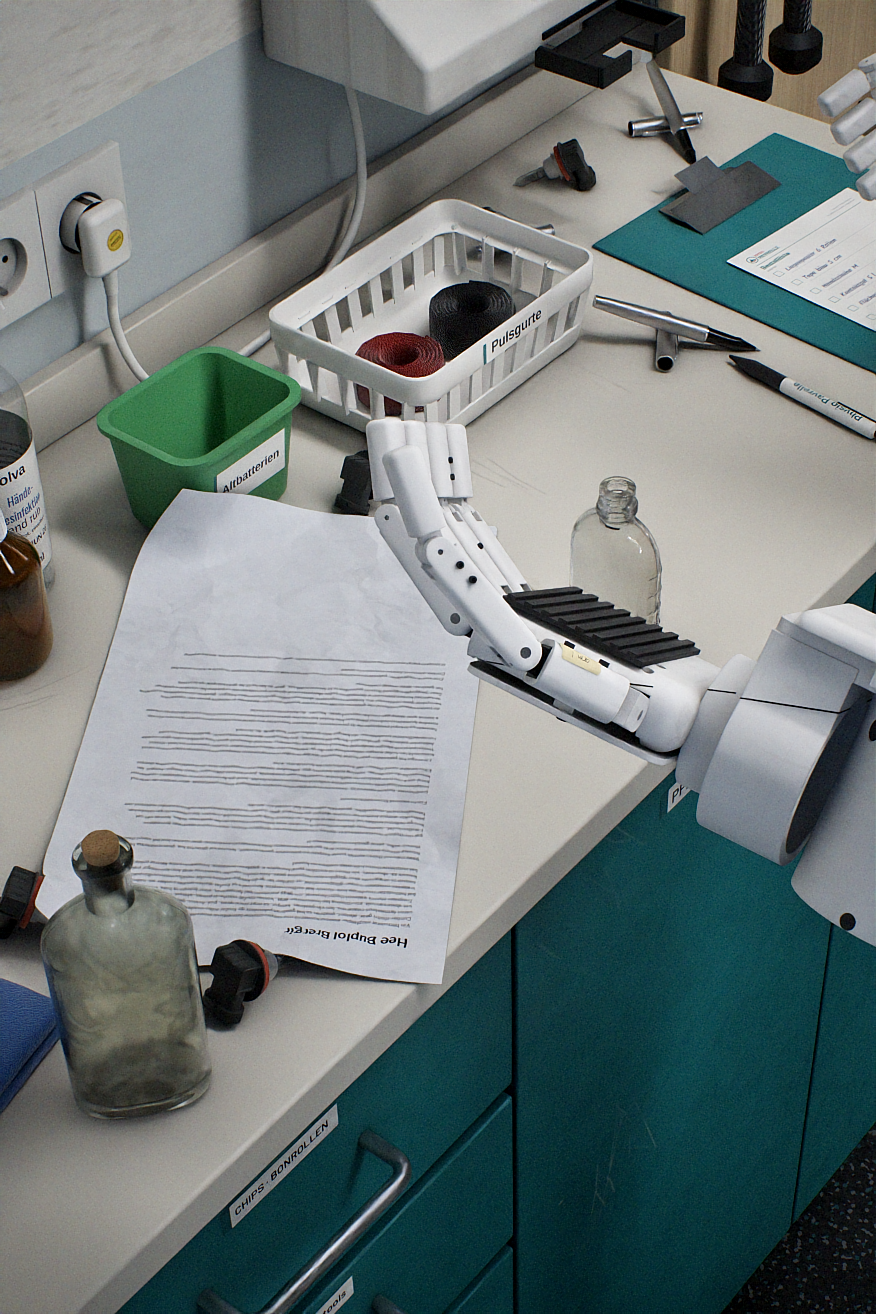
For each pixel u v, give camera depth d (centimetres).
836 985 182.6
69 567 145.0
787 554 144.2
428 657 137.6
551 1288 158.7
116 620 141.0
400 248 162.8
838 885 78.0
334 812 128.0
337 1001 117.8
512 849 125.6
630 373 159.6
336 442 154.4
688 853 145.6
